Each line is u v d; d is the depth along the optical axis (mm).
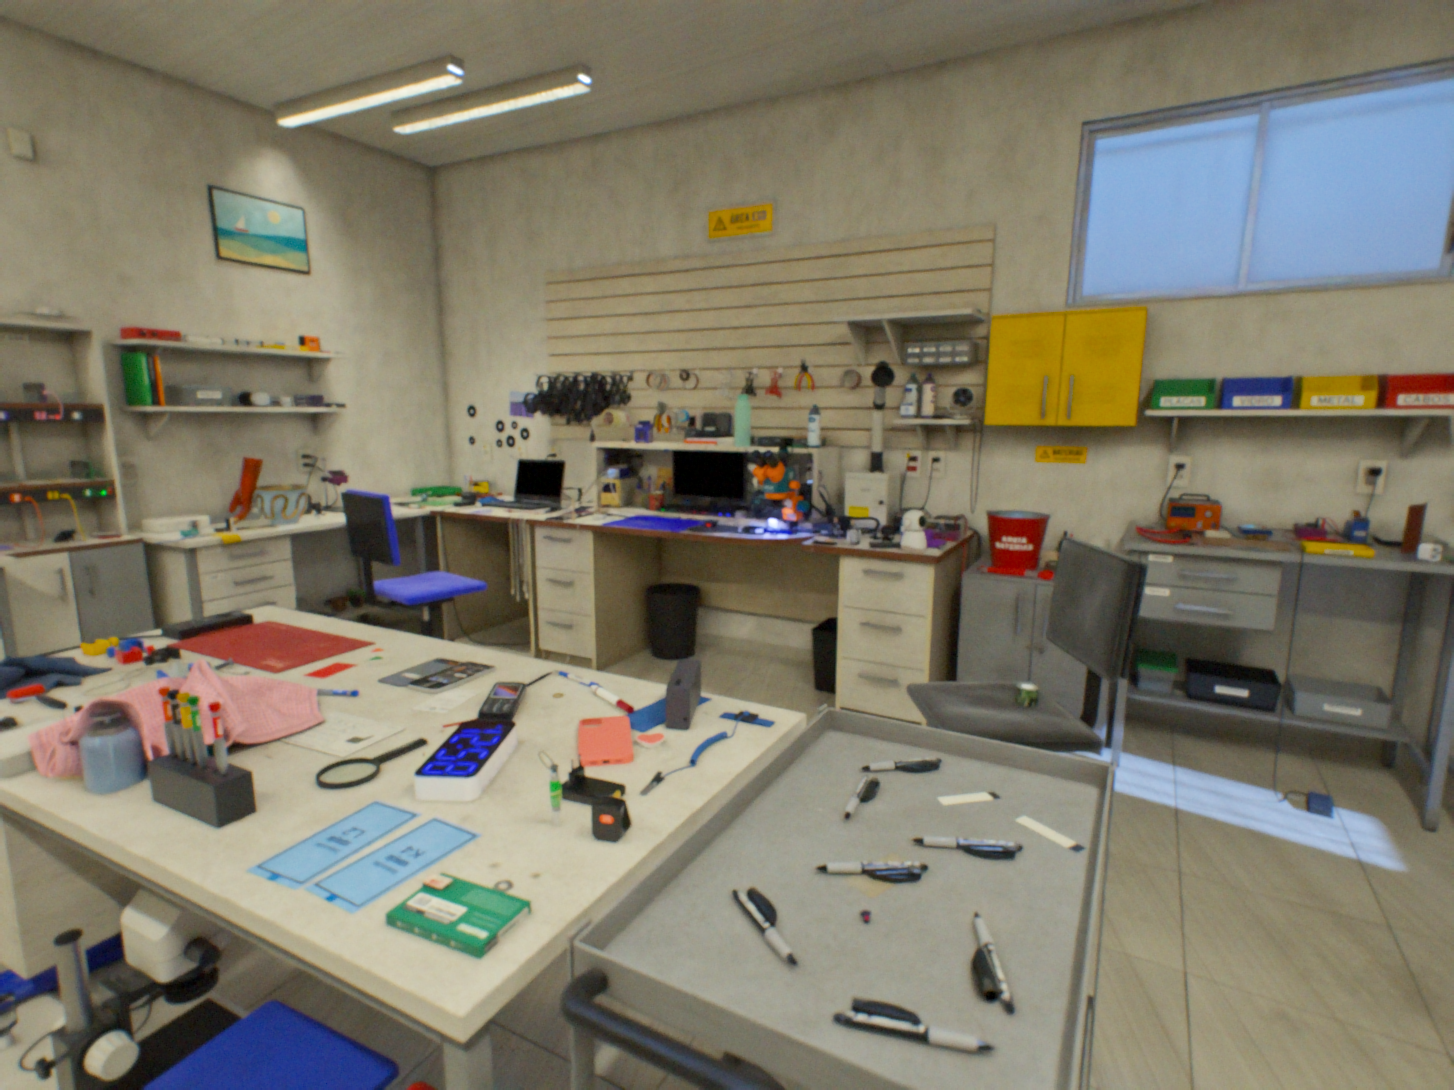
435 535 5033
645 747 1176
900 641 3089
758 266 3832
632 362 4274
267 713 1209
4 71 3066
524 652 4208
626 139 4100
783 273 3775
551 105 3799
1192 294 3041
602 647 3913
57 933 1305
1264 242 2929
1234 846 2380
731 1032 612
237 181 3814
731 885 824
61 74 3213
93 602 3170
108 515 3370
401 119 3882
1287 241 2897
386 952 738
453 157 4594
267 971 1847
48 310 3119
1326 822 2527
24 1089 1305
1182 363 3065
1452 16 2584
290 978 1823
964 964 710
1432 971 1875
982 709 2231
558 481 4395
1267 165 2892
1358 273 2817
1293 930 2007
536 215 4456
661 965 707
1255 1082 1560
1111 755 2892
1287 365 2911
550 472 4428
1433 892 2175
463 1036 665
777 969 702
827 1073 574
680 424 4186
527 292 4573
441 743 1107
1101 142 3151
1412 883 2214
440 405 4979
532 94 3485
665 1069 569
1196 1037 1664
